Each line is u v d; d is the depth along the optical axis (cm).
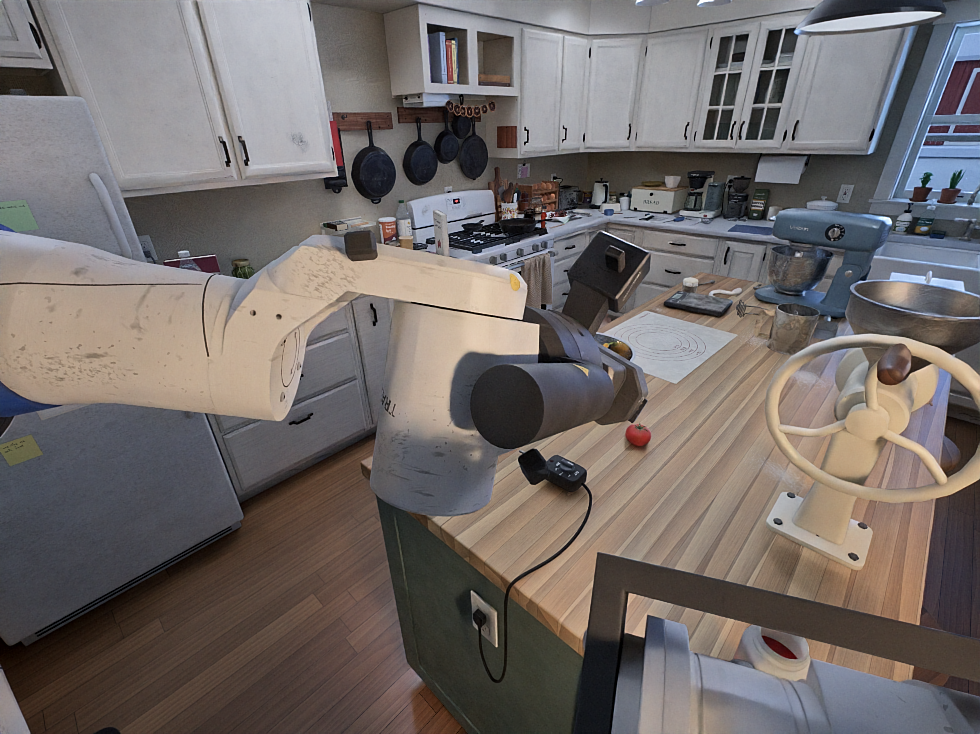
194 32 169.2
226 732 136.0
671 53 319.5
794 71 277.3
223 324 18.6
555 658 79.9
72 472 146.8
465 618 101.0
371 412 250.6
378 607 170.3
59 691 147.1
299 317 18.8
